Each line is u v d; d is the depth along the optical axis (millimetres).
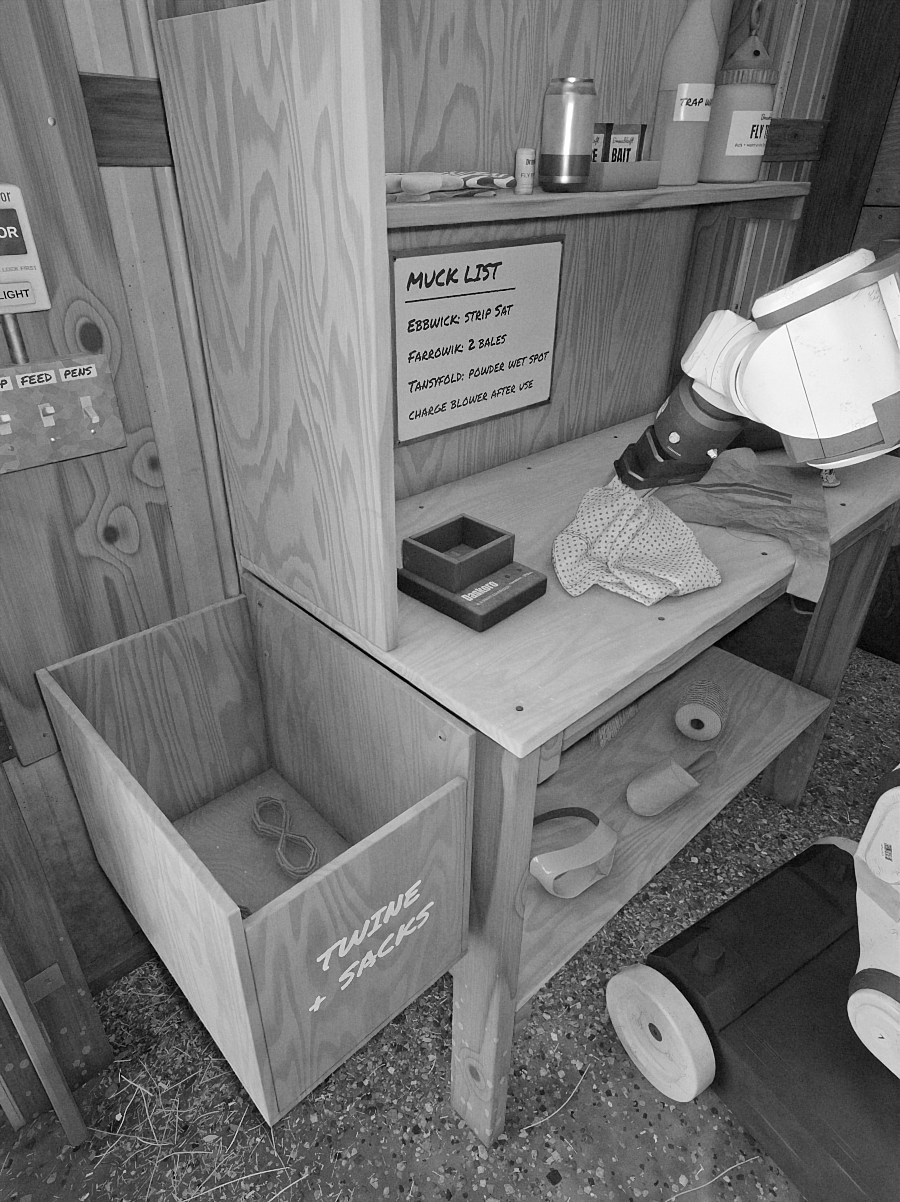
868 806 1838
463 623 904
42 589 1010
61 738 937
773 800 1848
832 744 2020
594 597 975
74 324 914
